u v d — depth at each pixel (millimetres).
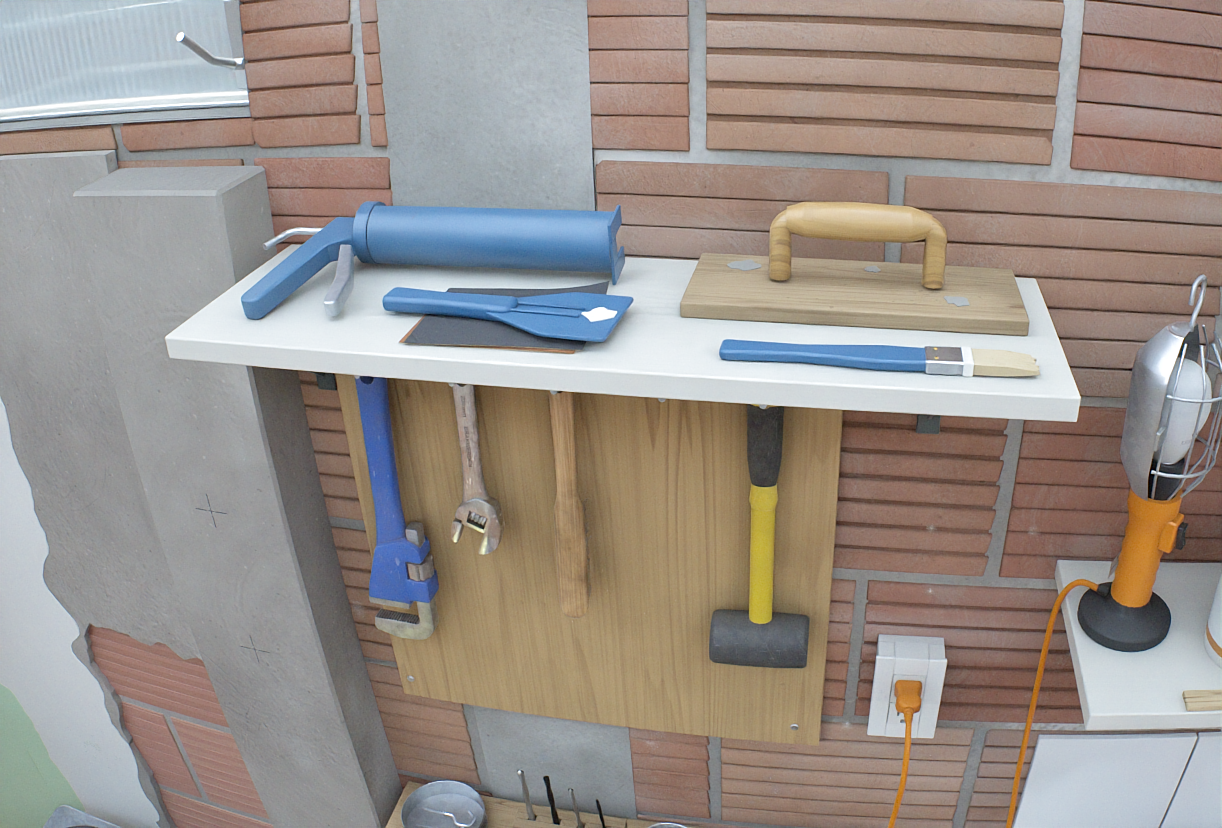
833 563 1026
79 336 1029
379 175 919
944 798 1155
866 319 773
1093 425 927
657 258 918
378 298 829
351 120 901
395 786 1264
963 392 683
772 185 876
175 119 925
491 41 857
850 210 788
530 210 853
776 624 1003
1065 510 970
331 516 1097
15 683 1361
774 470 935
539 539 1045
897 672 1025
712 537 1014
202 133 926
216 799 1389
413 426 1009
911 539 1003
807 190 873
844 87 837
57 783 1477
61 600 1234
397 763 1266
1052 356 731
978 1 790
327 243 854
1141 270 860
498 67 865
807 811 1191
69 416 1082
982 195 854
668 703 1118
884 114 838
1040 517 975
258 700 1133
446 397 989
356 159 916
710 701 1108
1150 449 784
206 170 924
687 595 1048
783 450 962
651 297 831
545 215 847
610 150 887
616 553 1038
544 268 861
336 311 782
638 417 968
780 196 879
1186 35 773
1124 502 956
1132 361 896
